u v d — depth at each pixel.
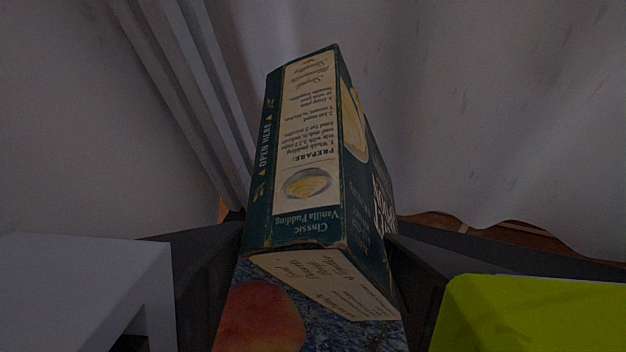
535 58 0.189
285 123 0.111
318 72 0.119
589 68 0.177
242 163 0.303
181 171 0.290
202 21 0.212
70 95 0.186
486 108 0.228
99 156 0.215
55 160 0.196
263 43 0.237
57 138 0.191
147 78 0.247
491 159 0.258
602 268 0.290
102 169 0.221
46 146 0.189
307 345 0.274
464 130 0.248
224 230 0.092
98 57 0.198
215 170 0.307
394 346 0.267
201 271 0.061
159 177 0.264
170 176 0.275
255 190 0.102
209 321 0.071
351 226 0.087
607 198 0.253
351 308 0.141
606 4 0.154
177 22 0.192
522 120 0.219
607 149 0.231
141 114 0.237
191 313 0.057
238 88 0.302
